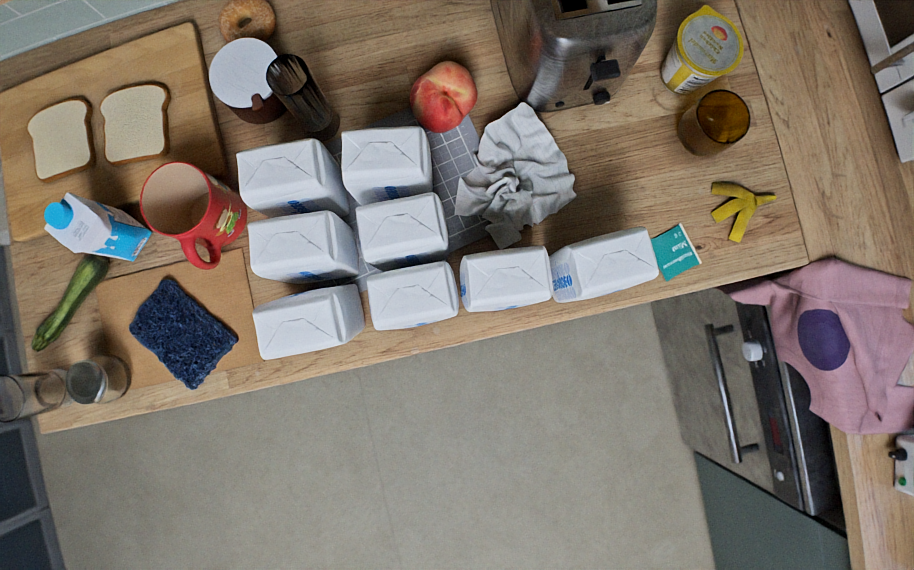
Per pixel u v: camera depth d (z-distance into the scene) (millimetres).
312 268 624
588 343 1670
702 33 682
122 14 795
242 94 718
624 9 597
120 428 1667
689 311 1314
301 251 600
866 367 744
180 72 771
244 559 1641
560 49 608
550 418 1658
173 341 752
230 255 773
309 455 1658
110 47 797
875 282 757
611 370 1665
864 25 760
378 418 1663
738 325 1087
